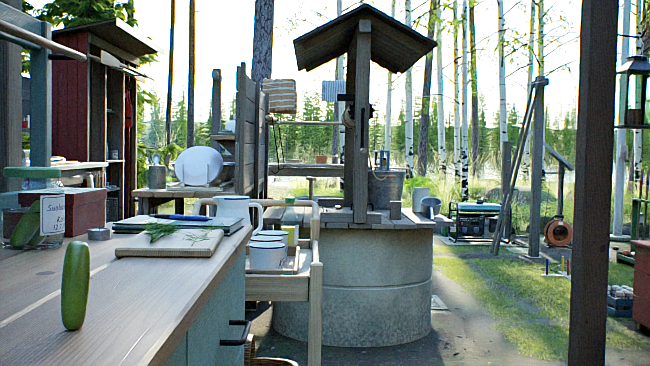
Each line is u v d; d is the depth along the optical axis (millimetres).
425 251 3727
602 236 2431
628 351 3567
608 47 2398
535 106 6673
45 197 1022
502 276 5653
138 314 657
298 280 1568
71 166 5344
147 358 528
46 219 1025
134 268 902
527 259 6592
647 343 3722
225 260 999
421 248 3688
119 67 7135
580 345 2449
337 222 3447
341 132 14196
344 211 4069
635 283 4017
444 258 6497
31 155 1388
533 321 4163
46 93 1385
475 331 3902
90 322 624
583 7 2462
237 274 1277
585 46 2437
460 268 5987
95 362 510
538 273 5832
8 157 1420
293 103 6794
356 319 3532
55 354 527
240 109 3330
